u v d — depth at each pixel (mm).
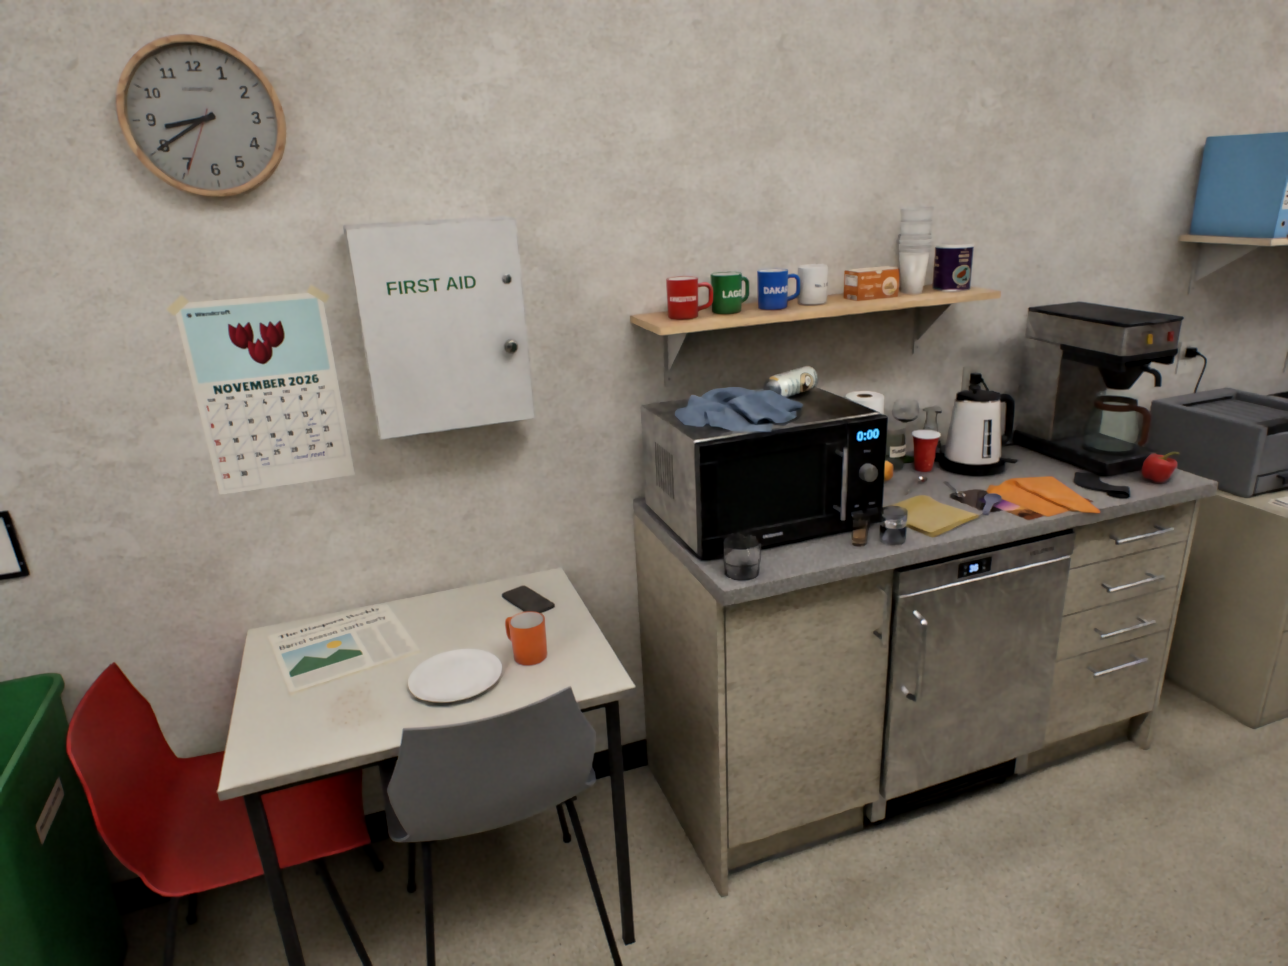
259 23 1663
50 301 1688
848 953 1959
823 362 2379
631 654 2467
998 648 2160
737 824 2062
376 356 1801
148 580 1924
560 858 2273
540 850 2303
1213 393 2902
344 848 1701
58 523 1821
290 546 2014
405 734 1541
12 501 1777
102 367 1757
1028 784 2464
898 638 2021
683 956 1971
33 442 1756
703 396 2083
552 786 1724
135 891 2151
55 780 1760
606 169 1993
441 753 1574
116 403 1787
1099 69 2392
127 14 1586
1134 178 2562
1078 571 2208
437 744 1561
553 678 1771
